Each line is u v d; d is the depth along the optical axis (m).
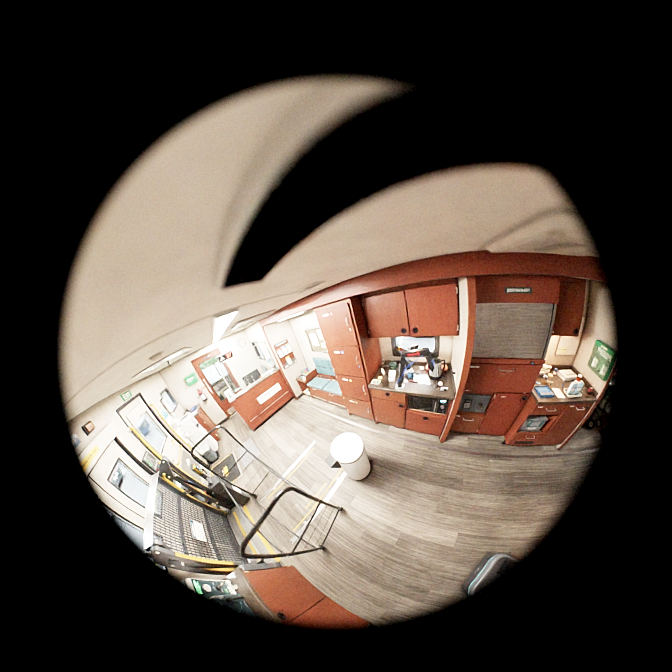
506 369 0.689
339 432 2.021
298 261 0.353
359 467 1.083
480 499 0.470
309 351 3.065
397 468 1.227
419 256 0.593
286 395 3.076
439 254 0.561
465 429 1.153
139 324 0.139
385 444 1.595
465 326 0.780
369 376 1.655
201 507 0.526
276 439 2.117
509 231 0.142
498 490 0.417
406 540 0.464
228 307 0.530
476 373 0.901
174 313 0.240
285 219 0.126
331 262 0.461
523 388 0.590
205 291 0.253
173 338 0.448
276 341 2.740
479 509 0.392
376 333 1.515
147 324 0.169
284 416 2.699
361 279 0.973
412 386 1.363
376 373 1.825
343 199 0.112
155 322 0.196
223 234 0.117
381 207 0.161
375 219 0.203
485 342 0.786
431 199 0.125
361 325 1.466
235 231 0.116
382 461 1.378
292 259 0.322
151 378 1.228
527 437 0.500
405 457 1.320
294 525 0.776
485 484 0.564
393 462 1.317
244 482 1.299
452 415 1.068
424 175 0.063
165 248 0.067
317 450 1.780
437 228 0.243
